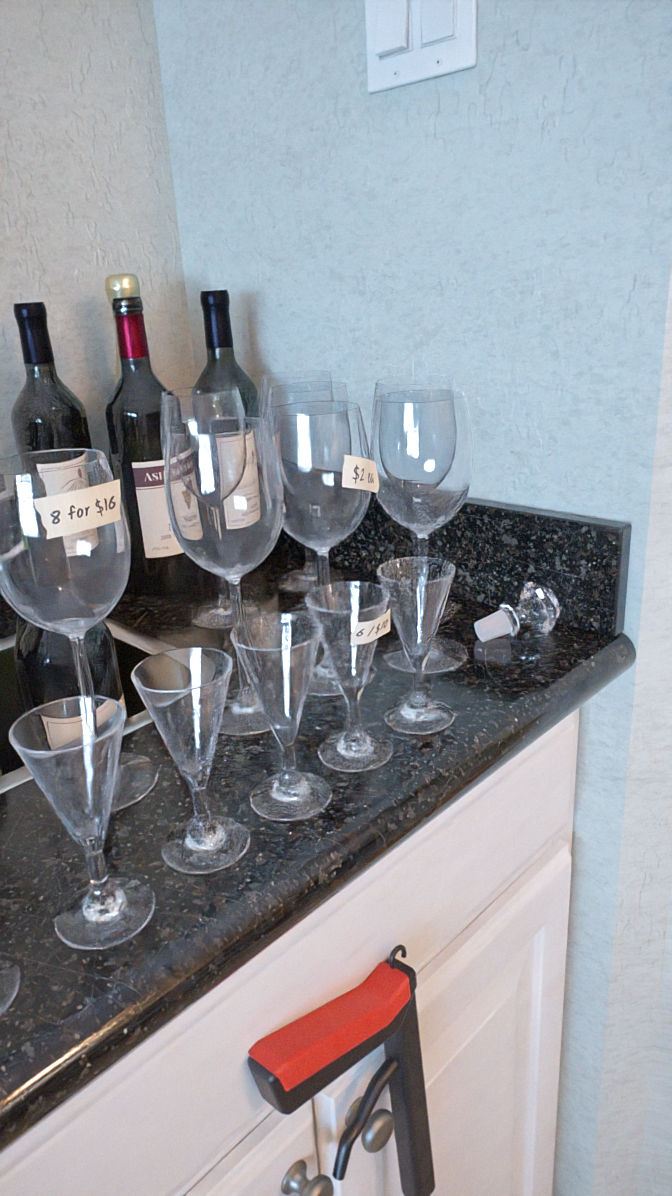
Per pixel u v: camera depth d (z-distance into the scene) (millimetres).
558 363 694
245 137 864
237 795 528
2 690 777
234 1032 484
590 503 712
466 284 732
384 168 756
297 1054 492
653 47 573
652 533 684
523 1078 842
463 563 802
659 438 655
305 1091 501
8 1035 367
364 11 722
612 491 694
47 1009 379
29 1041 363
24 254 860
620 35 586
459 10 657
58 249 884
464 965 681
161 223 965
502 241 696
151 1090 444
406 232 760
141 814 515
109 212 916
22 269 862
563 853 795
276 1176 548
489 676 660
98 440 967
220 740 593
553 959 816
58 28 836
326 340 870
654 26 569
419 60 694
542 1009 824
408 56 700
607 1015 878
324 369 884
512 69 647
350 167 782
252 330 945
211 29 852
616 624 707
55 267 886
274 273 894
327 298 851
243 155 874
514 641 719
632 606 713
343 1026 522
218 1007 471
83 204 893
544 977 809
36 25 820
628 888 819
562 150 638
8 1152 392
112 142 902
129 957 405
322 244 834
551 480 732
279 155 839
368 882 558
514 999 770
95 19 860
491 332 729
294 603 835
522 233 681
